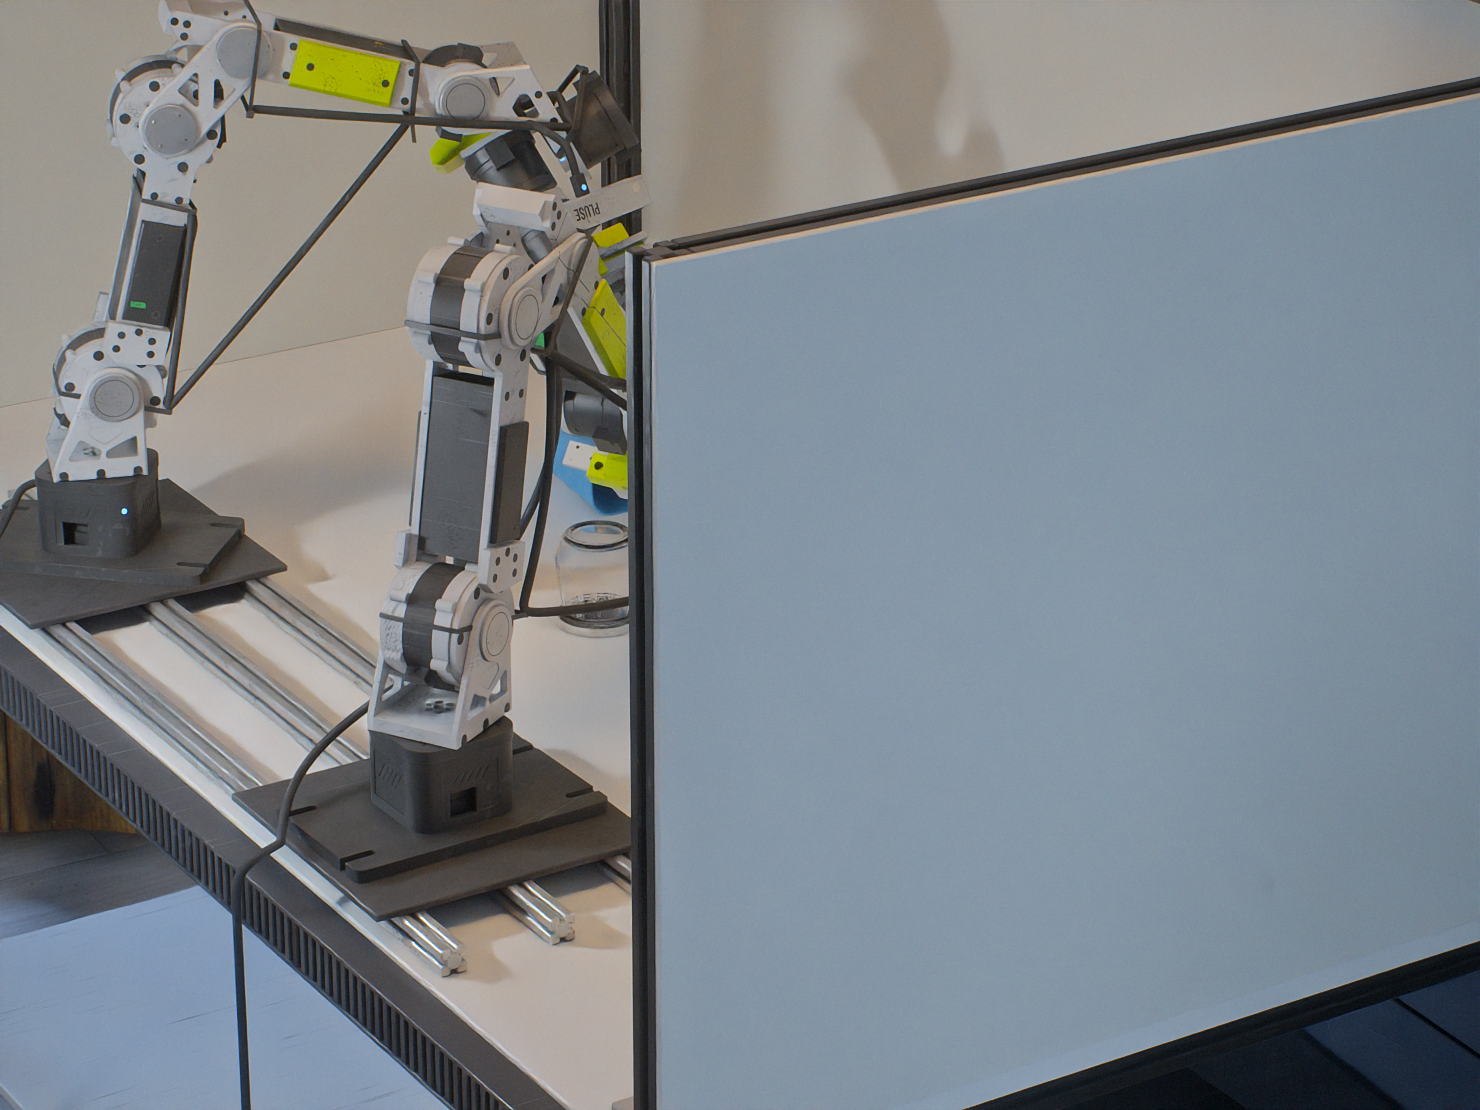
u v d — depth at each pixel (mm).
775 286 2486
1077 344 2626
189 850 3157
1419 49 3157
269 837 3120
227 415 3909
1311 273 2711
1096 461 2667
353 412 3917
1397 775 2912
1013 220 2566
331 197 4039
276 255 4028
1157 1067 2905
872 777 2656
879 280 2526
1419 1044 3552
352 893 2982
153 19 3876
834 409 2541
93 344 3460
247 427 3881
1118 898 2808
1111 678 2738
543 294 3012
